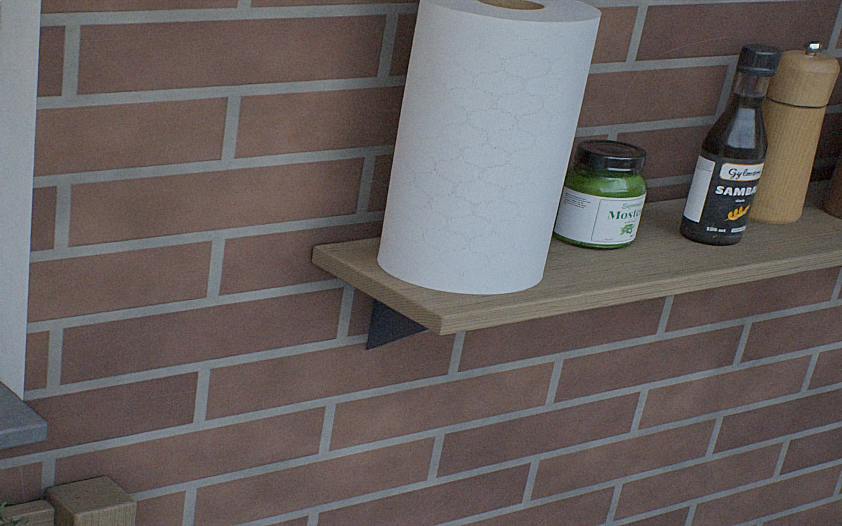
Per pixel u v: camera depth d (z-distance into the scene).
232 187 1.057
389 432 1.264
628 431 1.444
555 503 1.436
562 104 1.007
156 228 1.039
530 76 0.983
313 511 1.260
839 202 1.300
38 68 0.934
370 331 1.191
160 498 1.160
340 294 1.160
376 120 1.097
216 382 1.135
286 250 1.110
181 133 1.013
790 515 1.681
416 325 1.143
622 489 1.484
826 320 1.535
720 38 1.251
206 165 1.036
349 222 1.130
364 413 1.237
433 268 1.052
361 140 1.099
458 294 1.054
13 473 1.073
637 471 1.483
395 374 1.234
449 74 0.991
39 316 1.022
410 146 1.032
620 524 1.511
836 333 1.556
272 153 1.061
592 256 1.154
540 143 1.012
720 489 1.579
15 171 0.988
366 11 1.047
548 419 1.369
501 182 1.017
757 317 1.468
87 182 0.992
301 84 1.047
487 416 1.322
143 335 1.077
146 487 1.147
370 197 1.129
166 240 1.048
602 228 1.155
